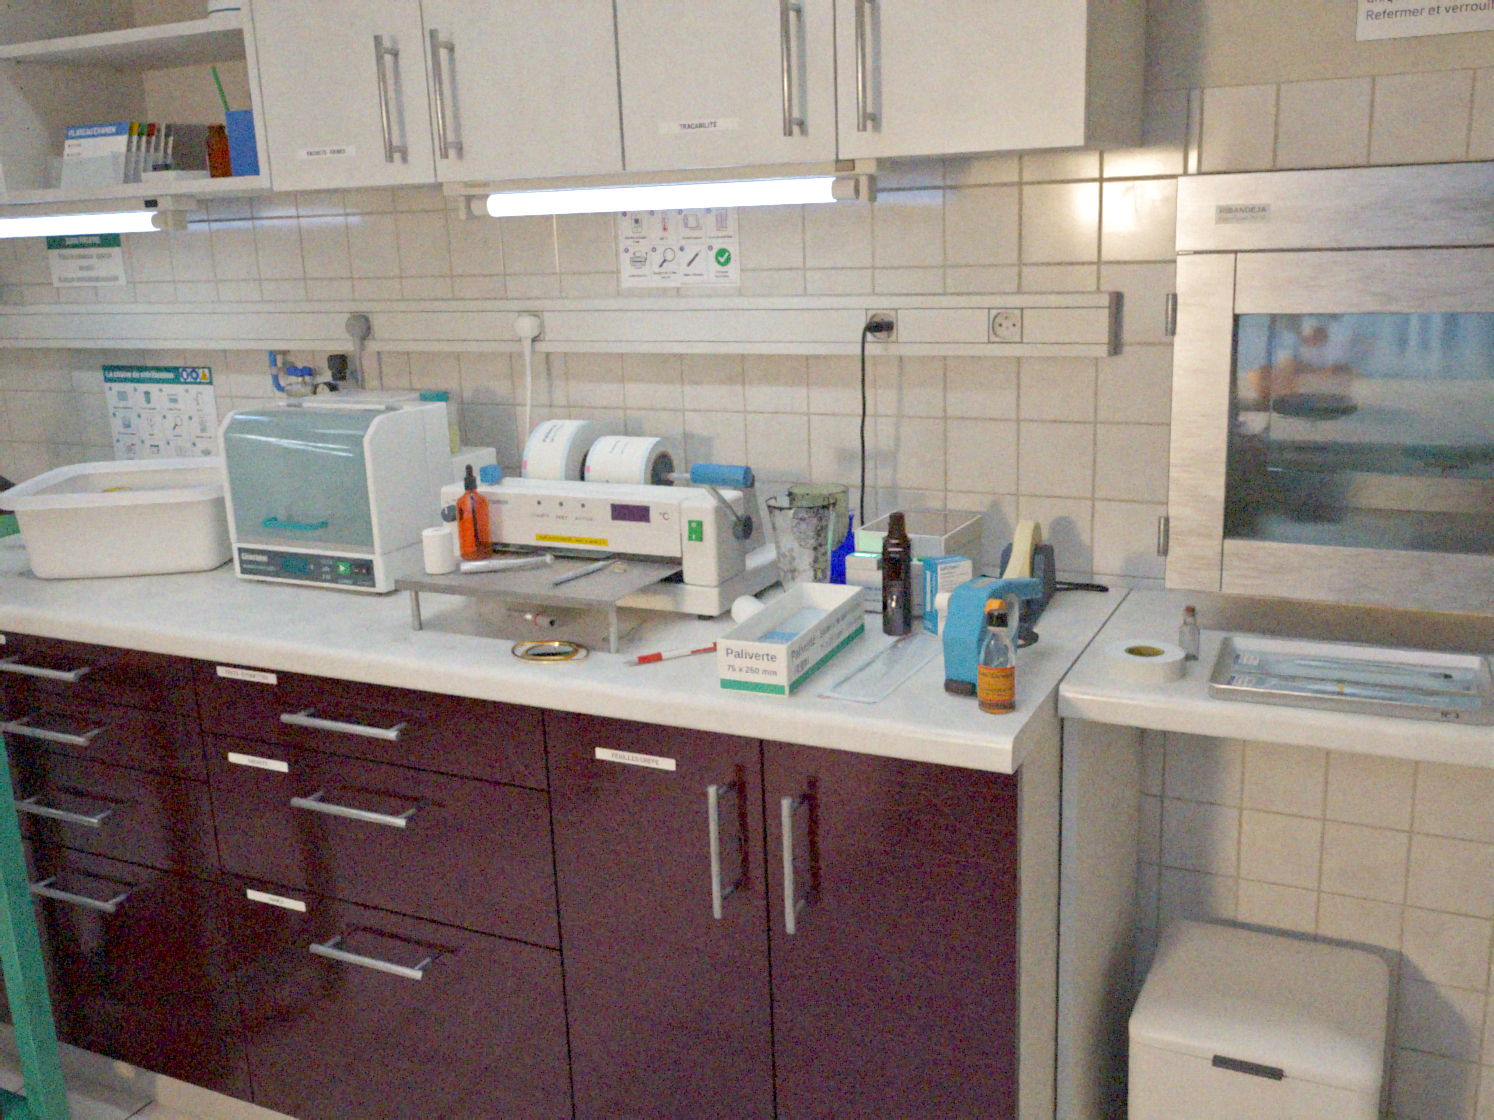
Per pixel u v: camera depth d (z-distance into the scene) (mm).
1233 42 1744
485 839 1808
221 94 2111
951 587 1761
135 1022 2235
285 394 2566
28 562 2375
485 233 2292
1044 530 1992
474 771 1789
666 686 1619
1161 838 2024
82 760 2139
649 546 1877
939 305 1931
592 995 1790
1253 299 1611
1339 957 1836
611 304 2160
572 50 1774
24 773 2211
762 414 2147
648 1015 1756
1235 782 1955
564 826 1744
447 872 1852
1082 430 1934
